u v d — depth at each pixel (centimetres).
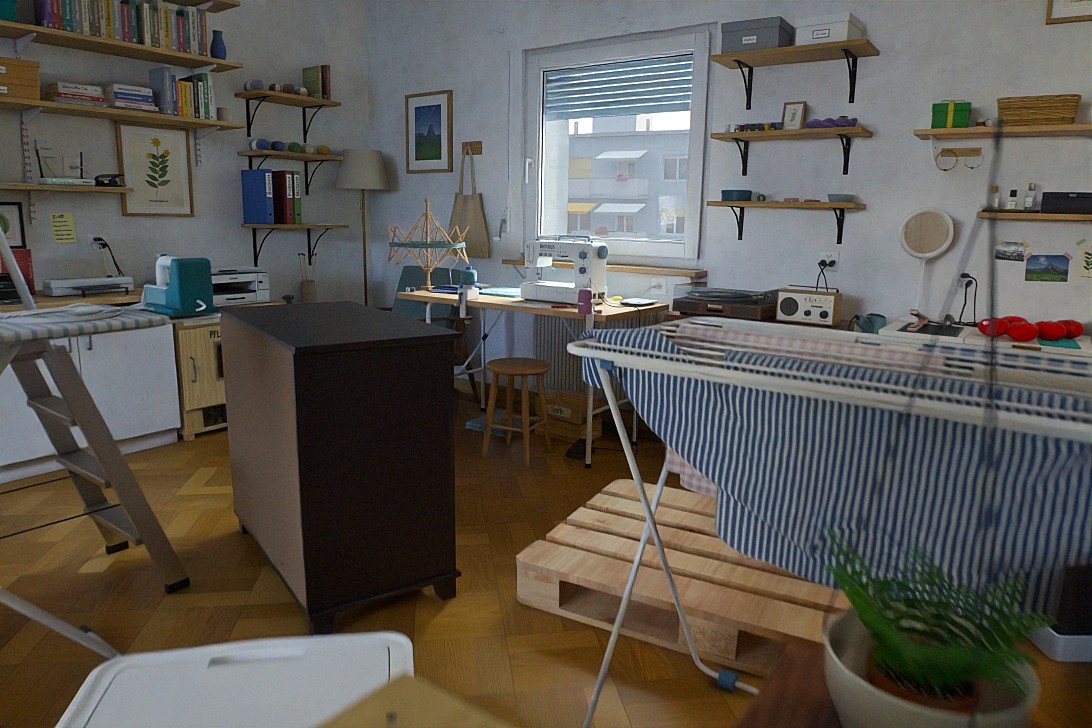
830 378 103.1
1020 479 93.5
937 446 99.3
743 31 313.3
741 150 337.9
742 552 122.8
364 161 455.7
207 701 84.1
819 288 333.1
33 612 162.0
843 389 95.4
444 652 189.9
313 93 438.7
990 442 95.2
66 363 187.1
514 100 417.9
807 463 110.8
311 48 448.0
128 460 329.6
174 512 273.7
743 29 312.8
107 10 329.0
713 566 211.1
